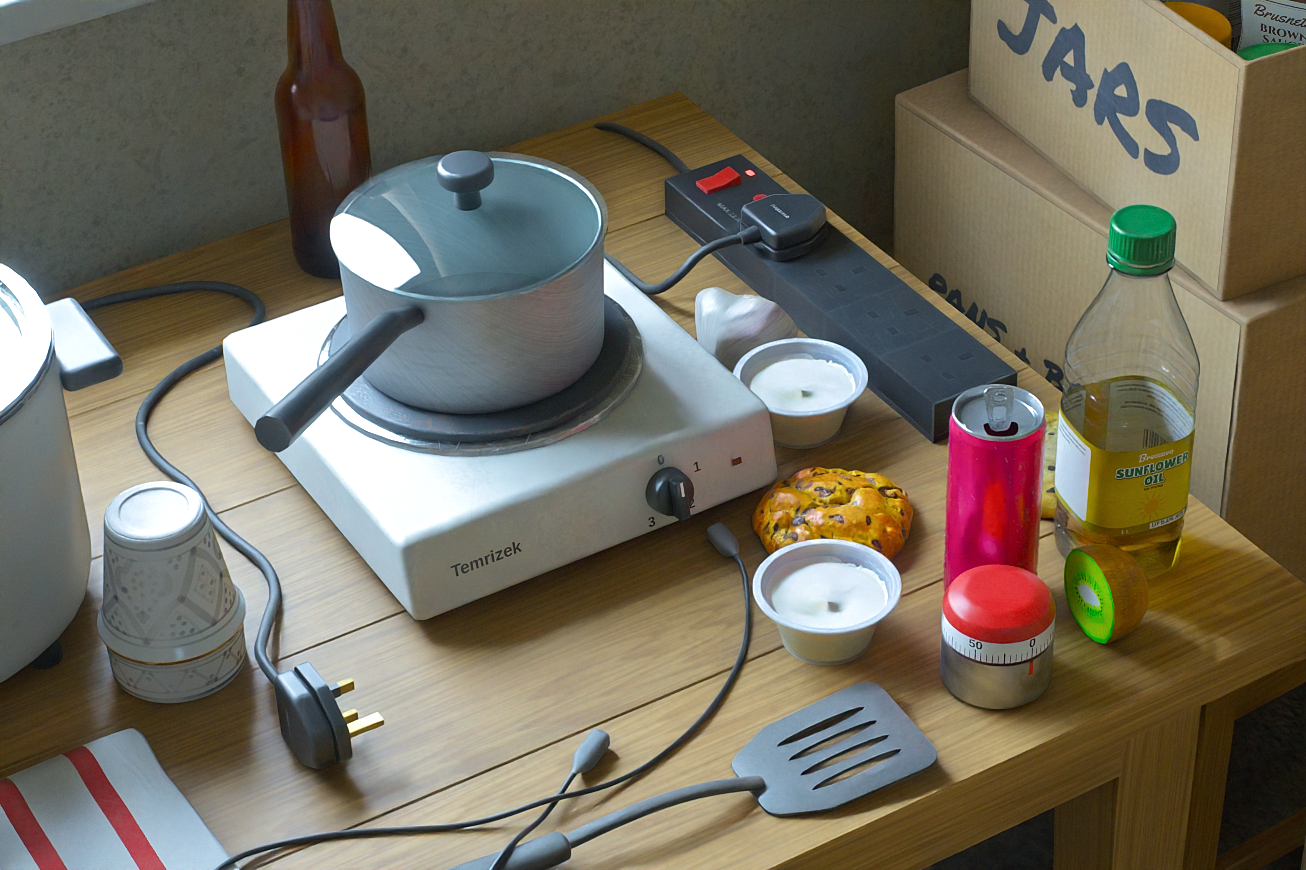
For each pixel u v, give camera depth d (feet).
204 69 6.436
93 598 5.443
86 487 5.733
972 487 5.127
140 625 5.085
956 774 4.970
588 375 5.569
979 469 5.095
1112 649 5.228
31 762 5.069
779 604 5.216
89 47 6.252
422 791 4.978
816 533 5.422
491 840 4.873
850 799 4.899
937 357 5.840
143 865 4.822
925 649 5.245
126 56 6.313
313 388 4.943
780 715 5.110
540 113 7.006
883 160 7.704
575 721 5.114
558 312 5.395
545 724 5.110
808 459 5.733
